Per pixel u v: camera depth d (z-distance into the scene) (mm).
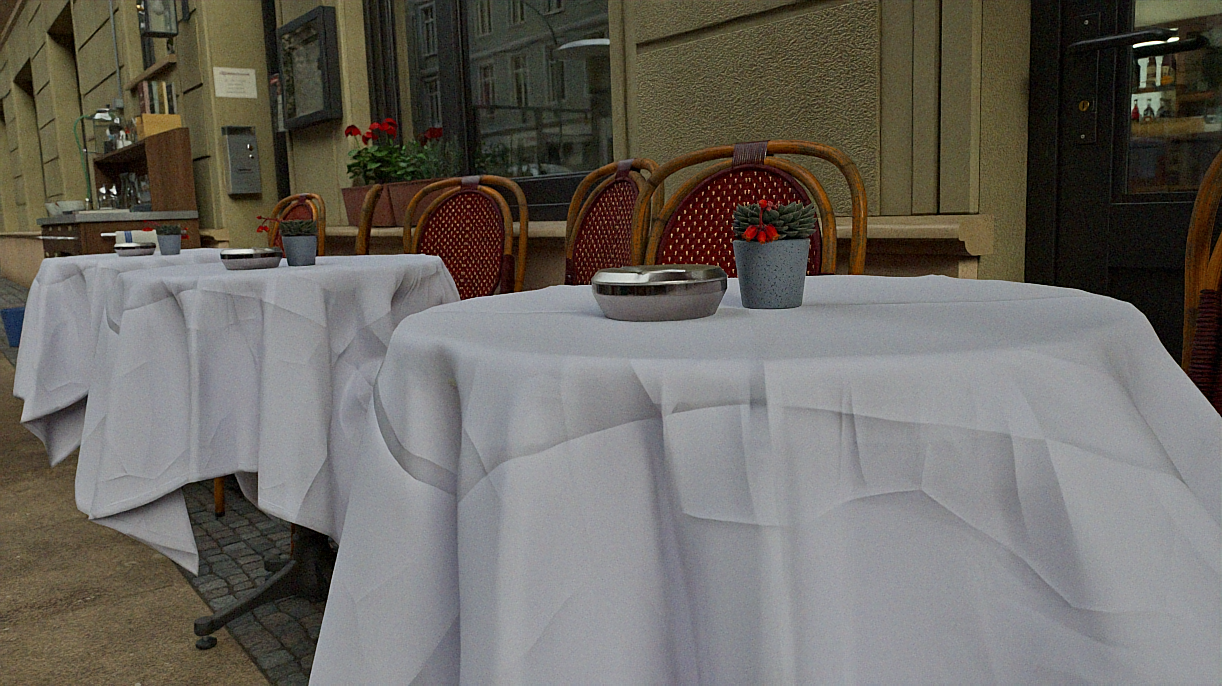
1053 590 497
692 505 531
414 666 707
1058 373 542
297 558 1931
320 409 1584
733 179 1493
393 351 719
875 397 524
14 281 14866
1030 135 1531
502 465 560
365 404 1713
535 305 911
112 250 4735
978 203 1468
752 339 631
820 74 1660
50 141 9840
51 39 9260
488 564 559
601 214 1941
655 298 736
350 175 3438
